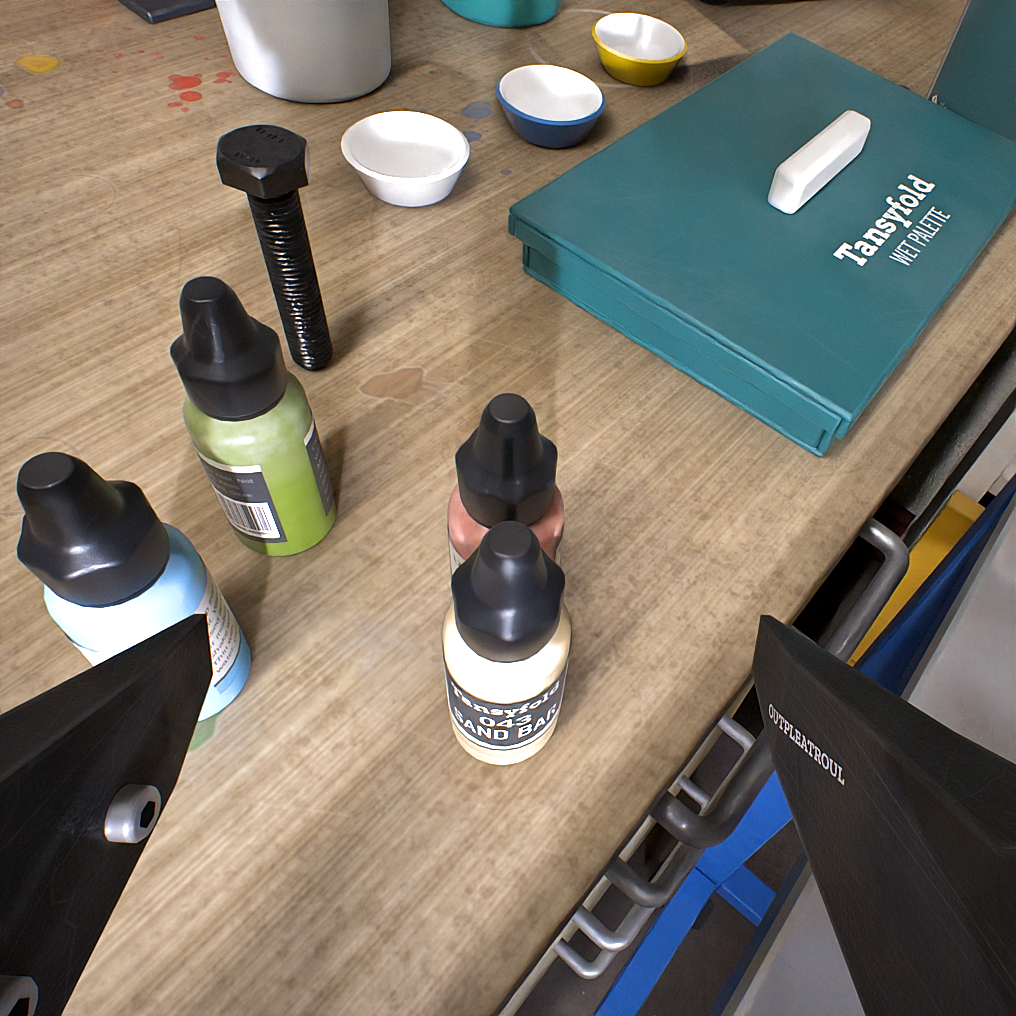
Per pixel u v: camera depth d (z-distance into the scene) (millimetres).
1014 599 217
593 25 378
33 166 280
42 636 187
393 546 217
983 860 77
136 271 259
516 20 389
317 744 184
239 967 157
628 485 242
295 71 315
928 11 494
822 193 306
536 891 174
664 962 650
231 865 167
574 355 271
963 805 81
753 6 455
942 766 88
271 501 190
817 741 107
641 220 276
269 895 165
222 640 171
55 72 312
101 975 153
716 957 837
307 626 200
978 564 232
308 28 304
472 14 386
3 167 277
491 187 317
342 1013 155
